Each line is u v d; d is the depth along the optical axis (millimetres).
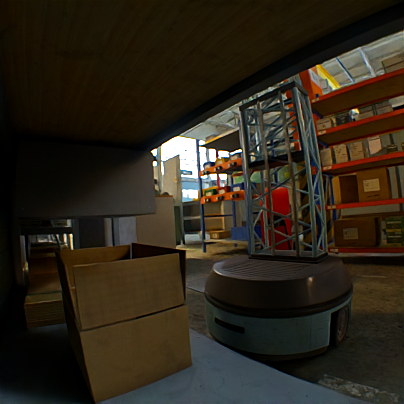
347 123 1816
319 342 604
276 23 355
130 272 395
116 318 360
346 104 2106
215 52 446
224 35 393
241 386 360
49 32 315
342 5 290
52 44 347
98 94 566
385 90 1733
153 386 369
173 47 421
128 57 435
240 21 354
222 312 734
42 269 1245
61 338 534
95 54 407
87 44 372
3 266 811
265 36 394
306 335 604
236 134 3010
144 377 371
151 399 331
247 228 2730
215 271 866
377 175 1671
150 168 1017
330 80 10425
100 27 335
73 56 397
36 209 706
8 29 275
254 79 527
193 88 593
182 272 468
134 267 402
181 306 445
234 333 690
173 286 443
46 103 557
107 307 355
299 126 883
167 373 402
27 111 575
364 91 1805
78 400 306
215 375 403
